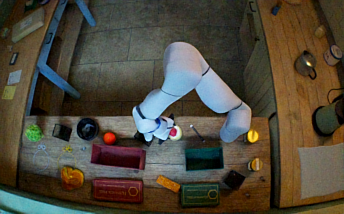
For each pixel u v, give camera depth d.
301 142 1.064
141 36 2.346
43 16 1.493
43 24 1.476
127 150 1.161
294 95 1.135
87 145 1.190
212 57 2.205
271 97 1.267
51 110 1.945
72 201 1.114
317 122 1.039
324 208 0.818
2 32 1.484
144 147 1.162
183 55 0.509
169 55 0.524
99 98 2.191
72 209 0.814
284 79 1.164
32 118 1.269
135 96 2.161
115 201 1.099
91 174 1.146
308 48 1.206
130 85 2.197
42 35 1.454
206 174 1.100
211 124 1.164
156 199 1.087
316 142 1.054
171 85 0.534
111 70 2.263
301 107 1.113
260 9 1.307
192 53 0.520
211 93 0.647
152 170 1.128
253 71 1.661
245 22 1.986
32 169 1.179
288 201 0.991
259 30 1.415
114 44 2.351
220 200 1.059
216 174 1.096
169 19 2.378
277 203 1.075
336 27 1.154
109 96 2.186
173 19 2.373
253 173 1.079
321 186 0.986
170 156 1.139
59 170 1.165
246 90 1.921
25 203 0.830
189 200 1.043
